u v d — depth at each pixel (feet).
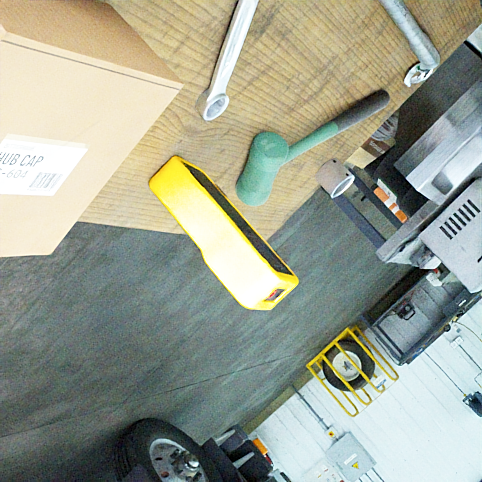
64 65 1.521
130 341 14.027
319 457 35.436
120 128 1.864
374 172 13.214
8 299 9.333
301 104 3.442
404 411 33.918
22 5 1.504
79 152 1.821
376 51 3.540
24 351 10.973
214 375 21.828
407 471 33.699
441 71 6.495
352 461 34.243
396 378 32.905
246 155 3.479
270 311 20.124
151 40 2.282
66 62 1.518
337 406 35.233
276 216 4.491
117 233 10.022
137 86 1.768
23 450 14.895
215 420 28.899
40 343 11.154
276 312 20.740
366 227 8.402
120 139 1.905
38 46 1.421
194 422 26.007
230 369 22.742
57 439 15.953
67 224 2.062
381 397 34.405
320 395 35.587
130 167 2.827
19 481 16.603
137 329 13.751
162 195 2.930
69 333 11.638
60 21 1.595
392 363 34.296
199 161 3.192
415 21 3.360
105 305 11.752
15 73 1.436
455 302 31.587
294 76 3.161
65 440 16.459
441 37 3.988
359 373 33.517
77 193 1.969
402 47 3.723
